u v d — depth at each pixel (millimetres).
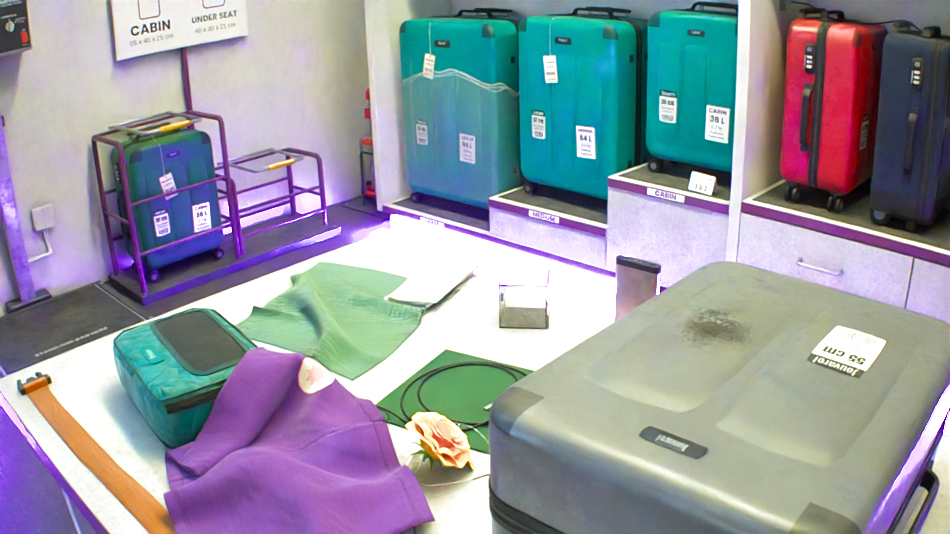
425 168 3214
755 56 2101
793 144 2129
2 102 2534
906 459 615
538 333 1312
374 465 979
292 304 1419
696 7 2583
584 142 2662
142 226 2823
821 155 2080
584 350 794
